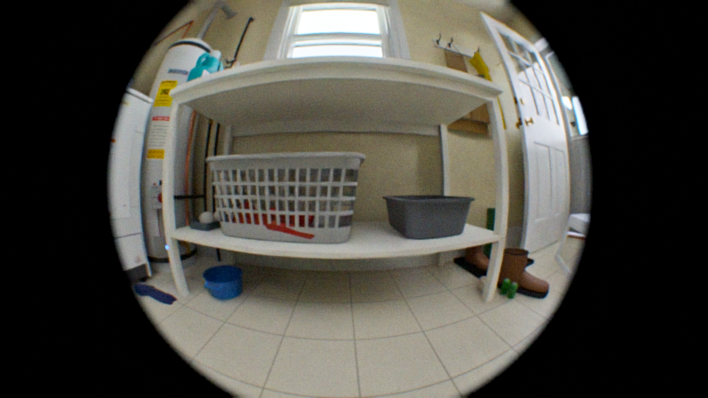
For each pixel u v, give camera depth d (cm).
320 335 46.7
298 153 53.9
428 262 103.1
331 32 109.4
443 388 20.4
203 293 56.0
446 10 112.3
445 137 100.7
